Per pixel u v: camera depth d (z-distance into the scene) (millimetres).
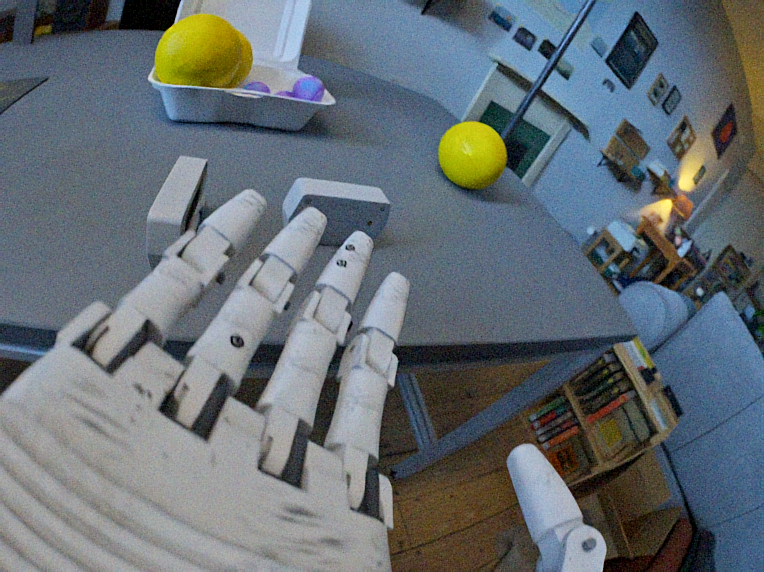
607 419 1015
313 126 371
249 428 60
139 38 438
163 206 135
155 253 140
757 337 2471
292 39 400
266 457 60
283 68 393
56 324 109
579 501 818
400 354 210
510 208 461
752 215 2638
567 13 1127
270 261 96
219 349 68
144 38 445
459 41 1224
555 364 483
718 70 1368
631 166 2067
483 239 345
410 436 1001
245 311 80
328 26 1062
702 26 1065
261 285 91
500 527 876
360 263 119
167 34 196
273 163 277
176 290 69
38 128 174
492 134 365
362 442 78
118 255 151
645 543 616
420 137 514
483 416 609
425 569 713
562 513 61
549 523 60
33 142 162
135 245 161
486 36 1217
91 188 169
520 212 471
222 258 84
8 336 98
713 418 793
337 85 564
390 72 1292
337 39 1117
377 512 63
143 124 241
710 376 830
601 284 441
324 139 355
